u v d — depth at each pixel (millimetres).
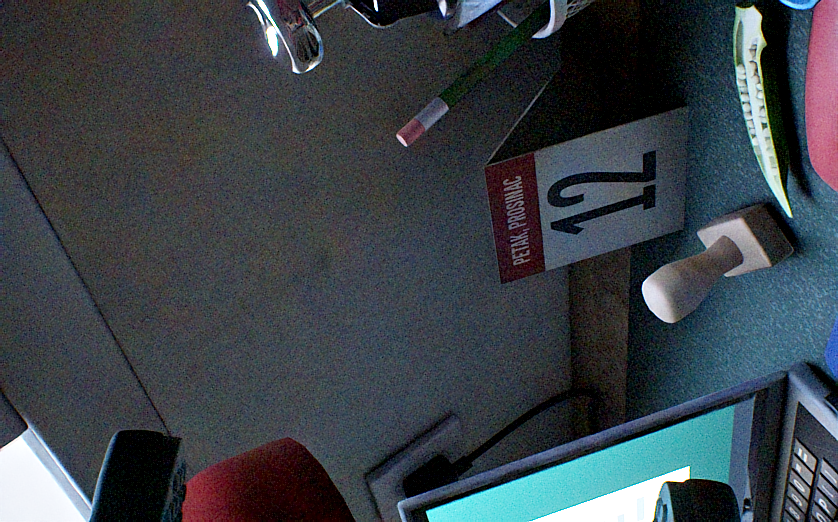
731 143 839
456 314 1144
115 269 855
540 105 879
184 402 999
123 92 758
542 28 701
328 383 1099
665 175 905
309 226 942
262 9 493
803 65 731
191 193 848
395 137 930
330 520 346
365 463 1232
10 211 769
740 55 756
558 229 921
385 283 1047
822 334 880
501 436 1283
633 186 906
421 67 895
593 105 950
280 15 490
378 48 857
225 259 912
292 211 919
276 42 512
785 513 1041
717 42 788
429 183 991
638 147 875
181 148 815
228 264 918
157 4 729
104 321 885
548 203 896
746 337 974
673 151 888
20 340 848
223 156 842
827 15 584
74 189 787
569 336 1299
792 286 877
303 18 492
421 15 860
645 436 915
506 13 720
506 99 975
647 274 1054
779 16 724
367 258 1010
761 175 831
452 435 1263
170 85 775
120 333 901
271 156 868
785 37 730
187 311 927
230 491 361
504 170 858
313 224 943
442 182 999
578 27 919
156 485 249
